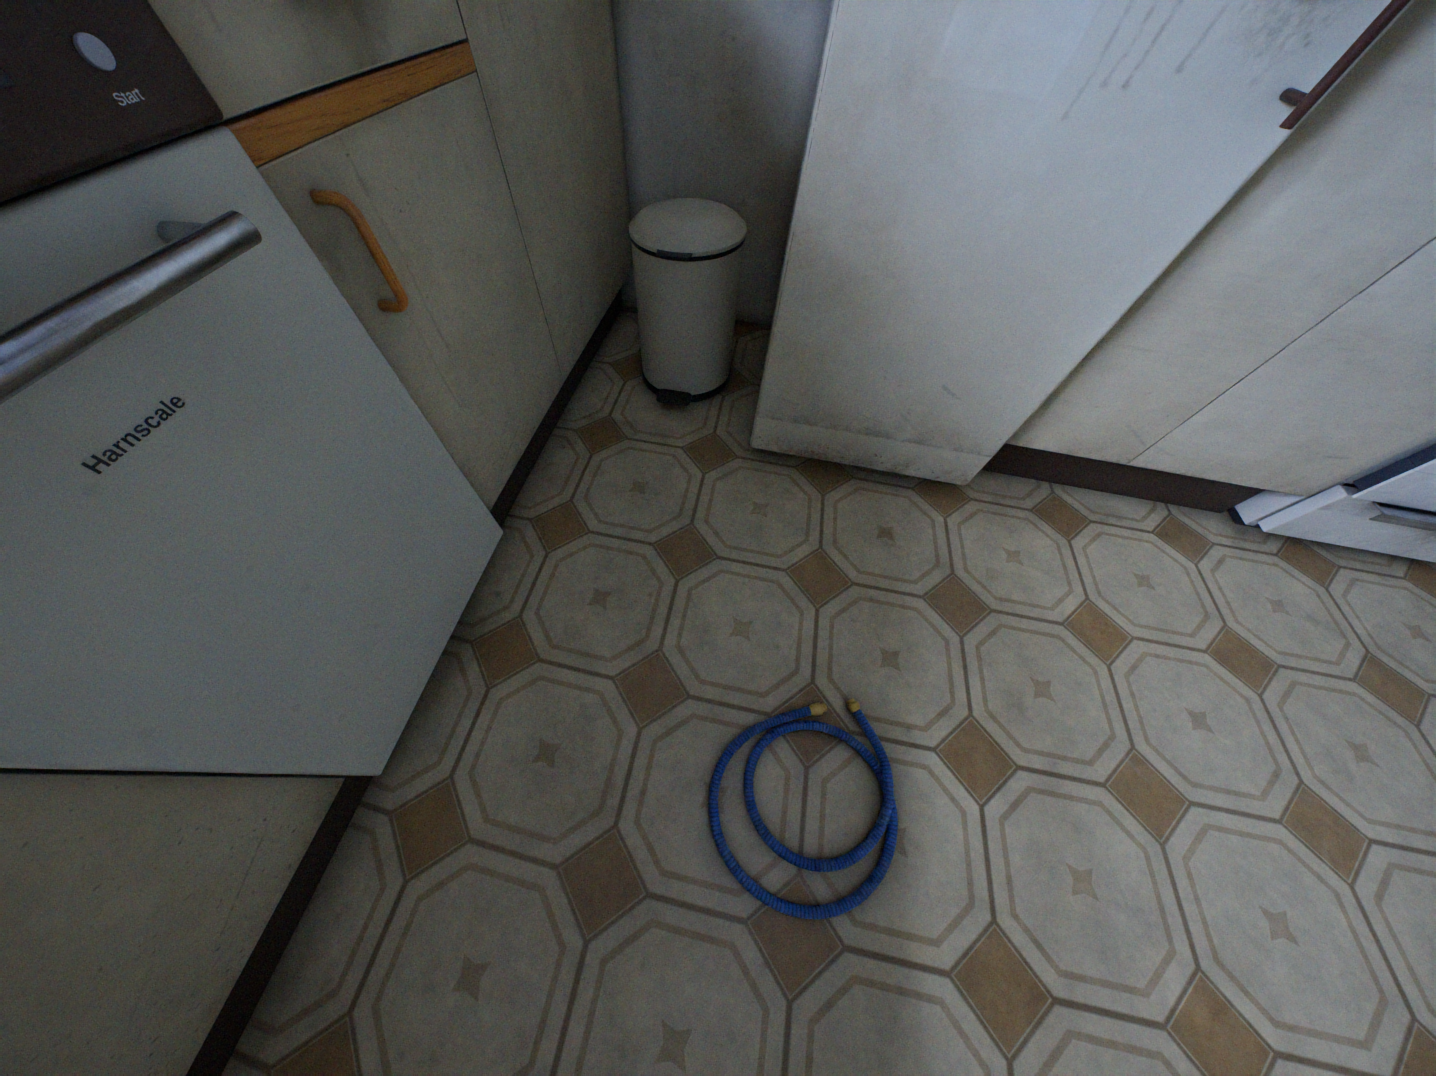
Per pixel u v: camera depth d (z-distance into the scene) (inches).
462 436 26.30
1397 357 23.13
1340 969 21.26
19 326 7.75
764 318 54.13
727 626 32.51
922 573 35.02
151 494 11.58
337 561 18.19
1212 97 16.02
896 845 24.80
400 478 20.96
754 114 37.28
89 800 11.75
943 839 24.93
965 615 32.97
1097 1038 20.09
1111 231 20.44
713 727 28.56
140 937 13.47
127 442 10.87
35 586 9.69
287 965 21.48
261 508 14.66
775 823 25.49
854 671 30.62
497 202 24.90
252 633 15.07
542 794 26.26
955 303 25.23
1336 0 13.50
